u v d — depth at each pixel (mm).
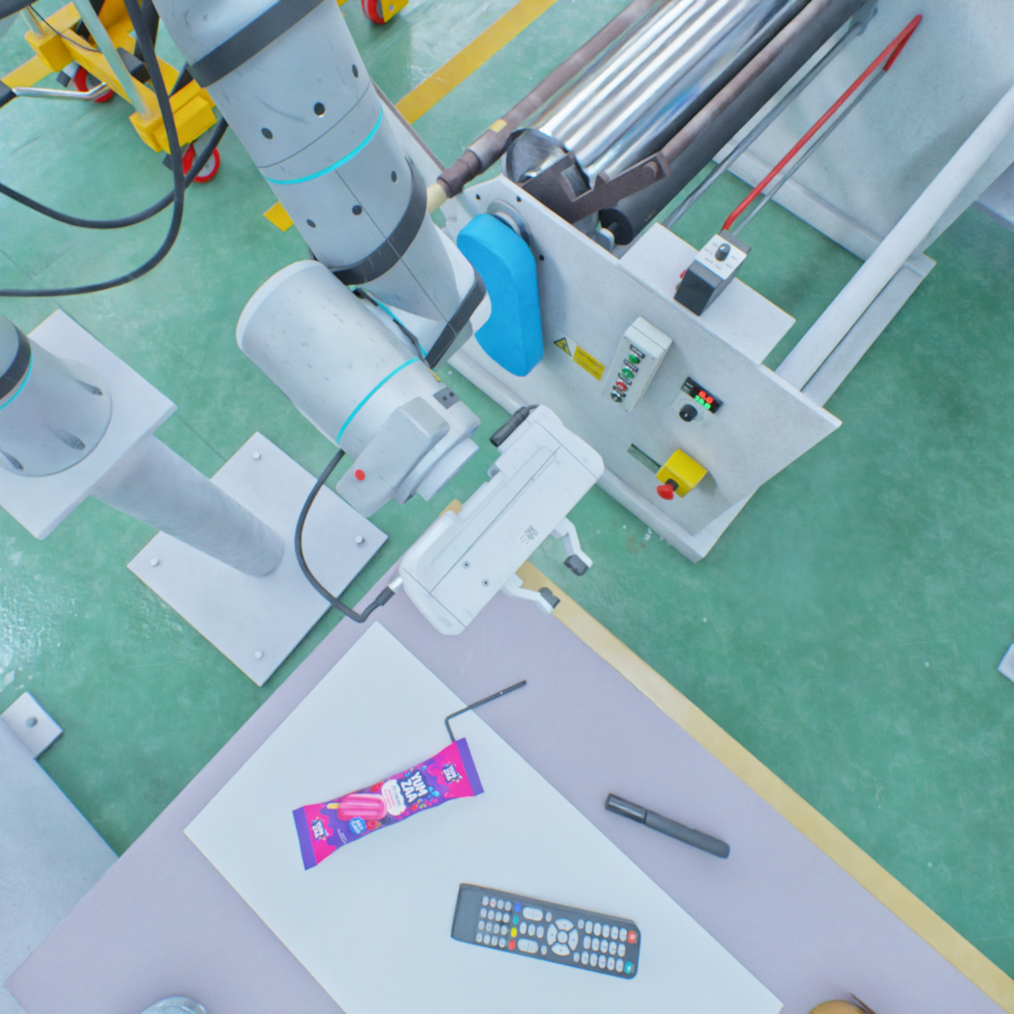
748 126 1756
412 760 685
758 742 1416
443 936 638
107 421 770
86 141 1870
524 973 630
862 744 1418
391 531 1542
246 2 353
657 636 1480
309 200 454
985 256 1803
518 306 1087
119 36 1765
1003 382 1687
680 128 1082
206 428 1612
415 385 478
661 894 652
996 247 1812
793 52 1113
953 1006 629
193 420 1618
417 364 494
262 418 1623
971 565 1541
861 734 1424
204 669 1441
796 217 1832
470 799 675
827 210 1755
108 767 1379
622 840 667
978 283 1776
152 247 1767
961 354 1710
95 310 1706
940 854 1356
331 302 474
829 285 1766
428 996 623
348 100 415
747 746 1413
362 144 437
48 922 1040
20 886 1056
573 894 650
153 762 1383
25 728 1388
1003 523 1573
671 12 1060
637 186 853
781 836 670
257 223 1796
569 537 523
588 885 653
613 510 1567
